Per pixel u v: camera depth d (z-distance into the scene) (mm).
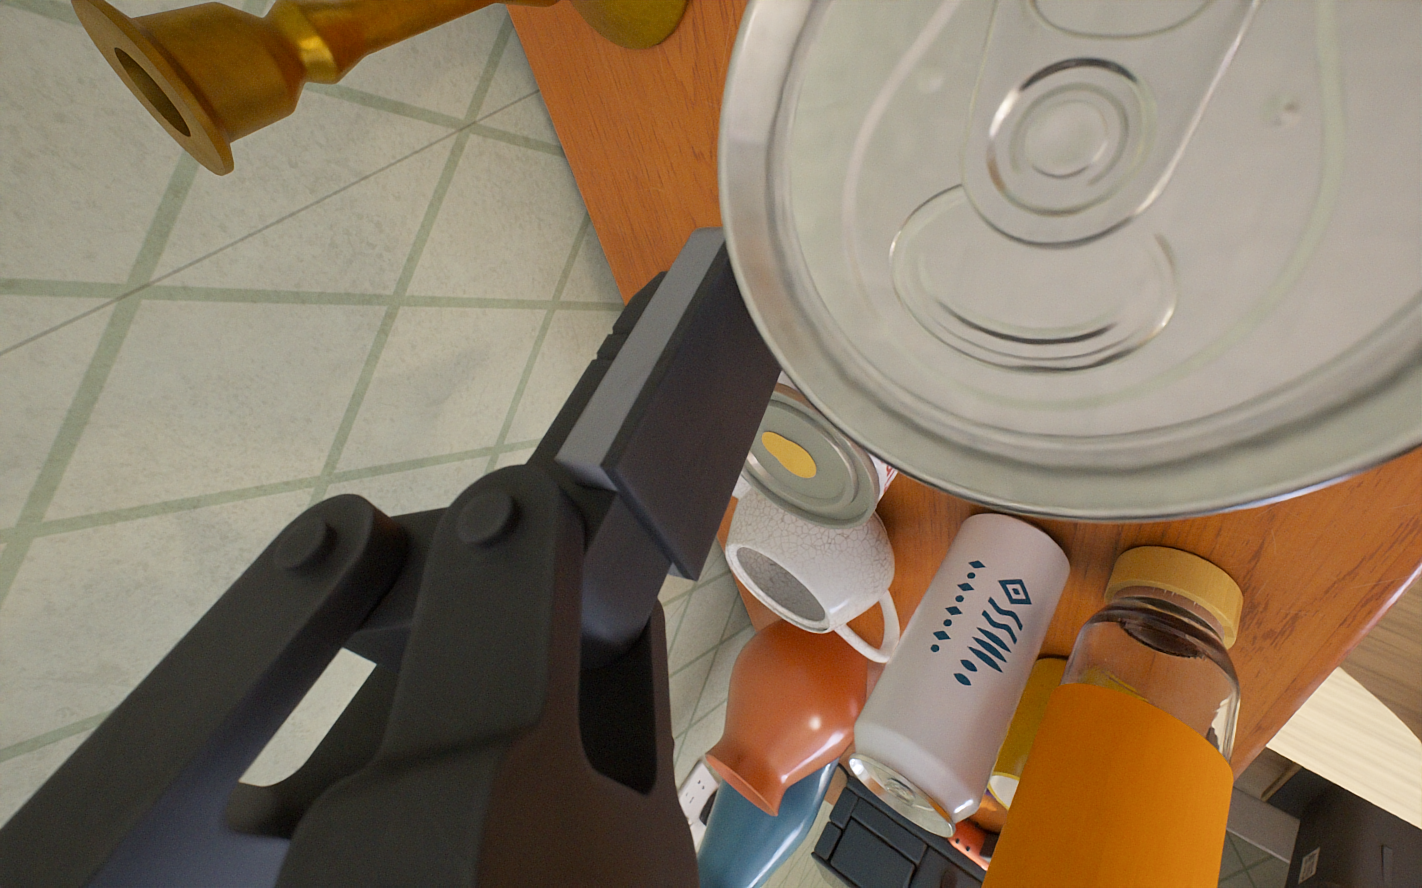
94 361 279
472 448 442
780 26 52
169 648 330
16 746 295
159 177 279
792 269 59
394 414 391
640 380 59
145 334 289
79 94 256
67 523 287
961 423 54
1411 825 1181
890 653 447
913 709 297
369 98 334
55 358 270
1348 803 1235
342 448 371
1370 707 534
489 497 51
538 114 413
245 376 323
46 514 281
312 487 363
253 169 304
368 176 344
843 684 576
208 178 292
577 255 469
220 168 190
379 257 359
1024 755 391
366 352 367
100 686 312
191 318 300
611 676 60
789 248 59
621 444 54
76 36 252
